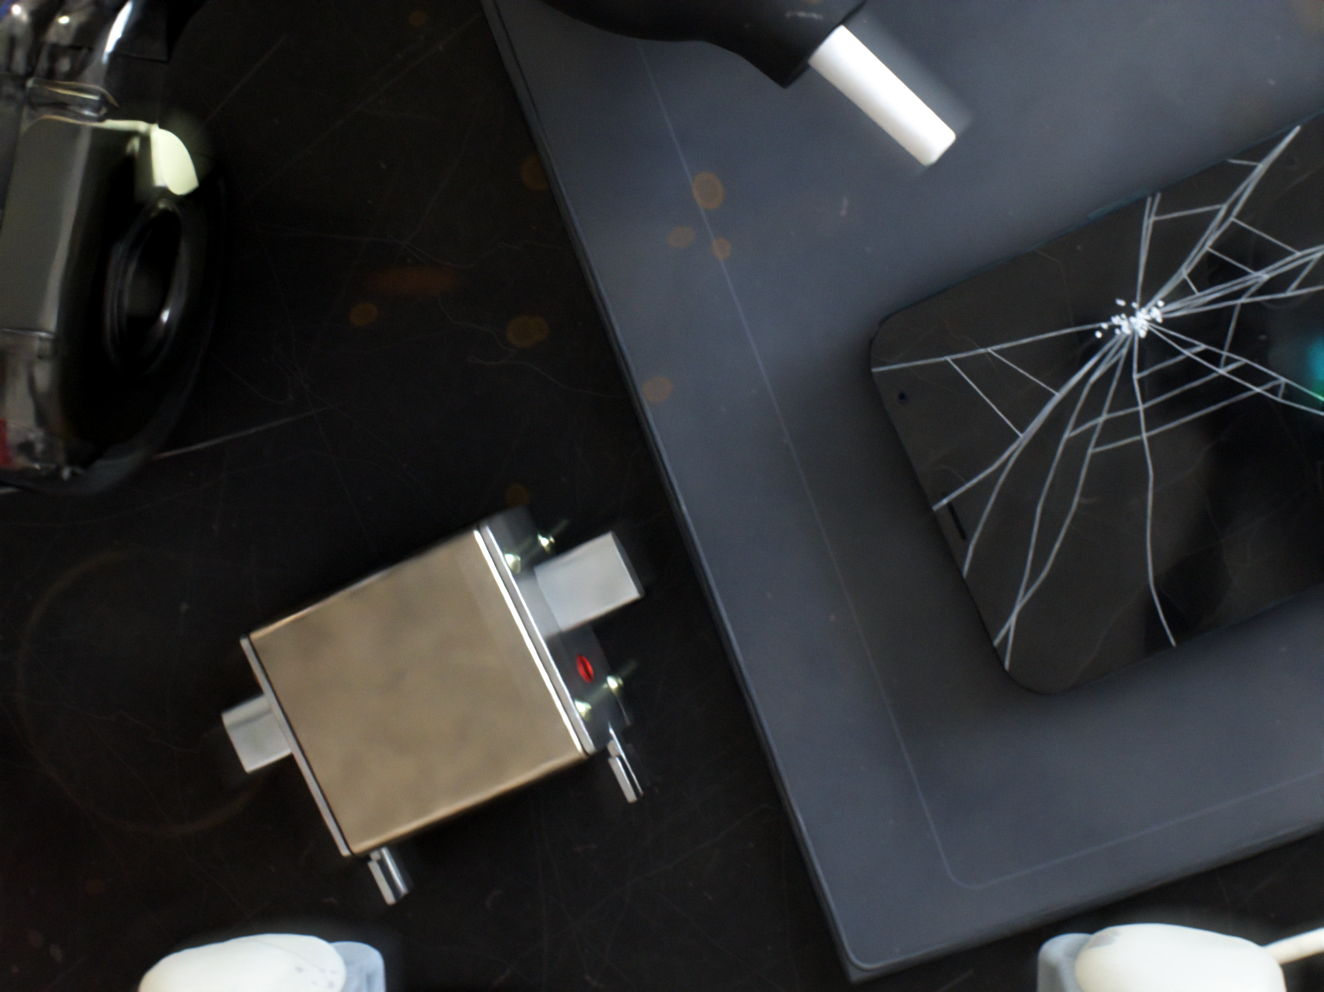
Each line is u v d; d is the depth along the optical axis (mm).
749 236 474
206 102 506
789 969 475
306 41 500
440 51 493
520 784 459
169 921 509
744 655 474
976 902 462
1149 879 453
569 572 469
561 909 487
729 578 475
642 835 482
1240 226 441
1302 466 438
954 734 463
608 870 484
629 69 480
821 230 470
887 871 467
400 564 465
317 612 469
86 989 514
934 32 464
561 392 487
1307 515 438
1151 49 453
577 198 482
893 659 466
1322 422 437
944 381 456
